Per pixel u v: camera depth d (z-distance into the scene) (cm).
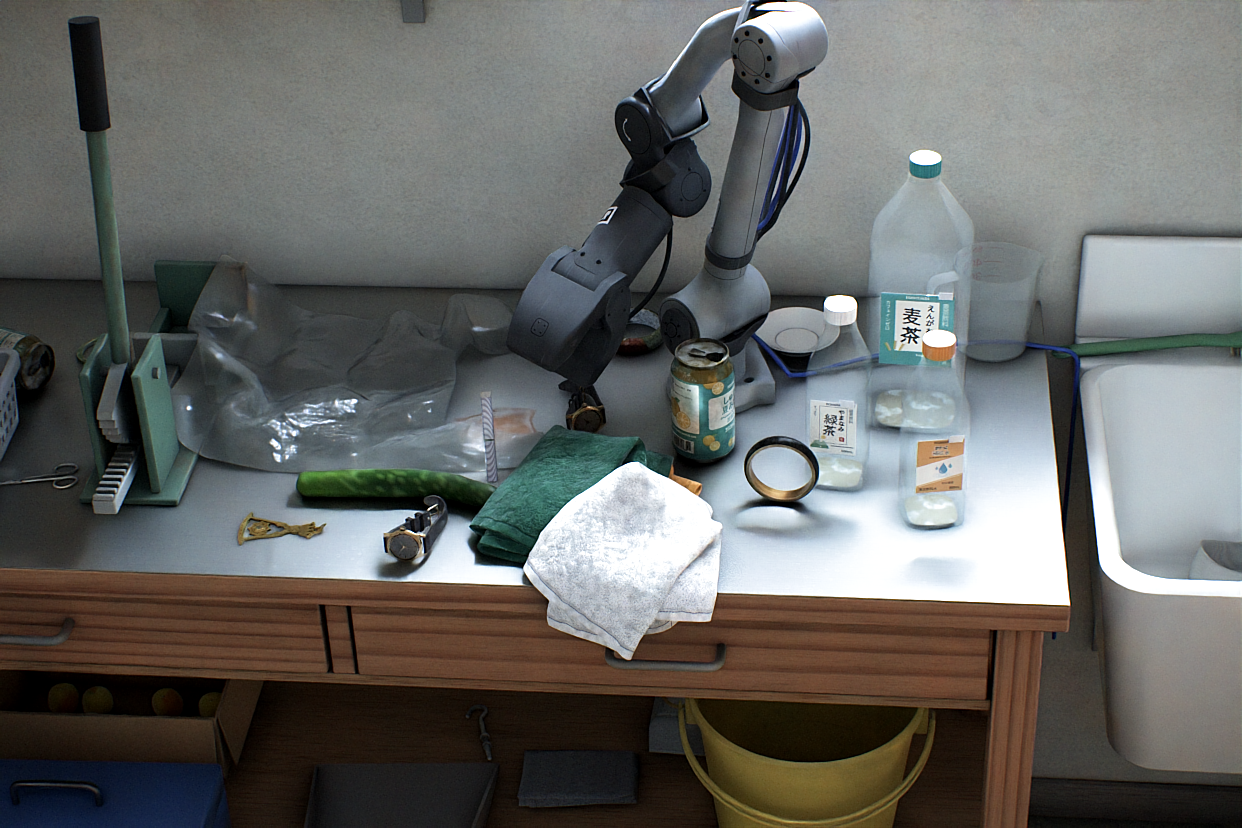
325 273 274.4
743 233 236.8
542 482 231.5
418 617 233.6
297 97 261.8
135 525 236.2
